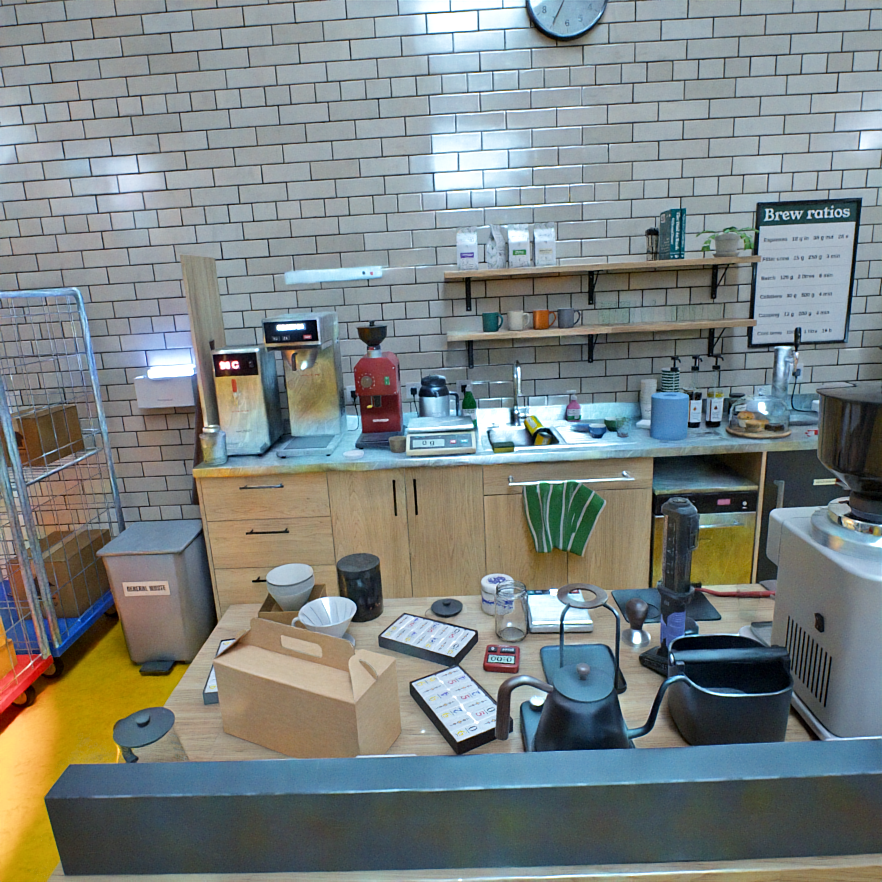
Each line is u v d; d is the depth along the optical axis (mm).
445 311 3203
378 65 2924
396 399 3049
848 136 2960
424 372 3284
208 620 2997
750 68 2896
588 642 1287
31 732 2463
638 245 3105
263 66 2934
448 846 790
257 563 2888
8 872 1846
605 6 2805
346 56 2917
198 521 3007
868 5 2819
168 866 807
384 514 2815
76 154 3046
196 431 3128
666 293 3160
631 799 766
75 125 3013
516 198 3061
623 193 3045
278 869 805
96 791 790
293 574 1473
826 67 2887
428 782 779
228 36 2904
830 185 3016
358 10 2868
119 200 3097
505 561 2862
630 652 1244
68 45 2925
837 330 3179
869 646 878
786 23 2845
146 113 2994
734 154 2991
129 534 2885
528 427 3119
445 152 3014
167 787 792
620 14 2851
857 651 890
